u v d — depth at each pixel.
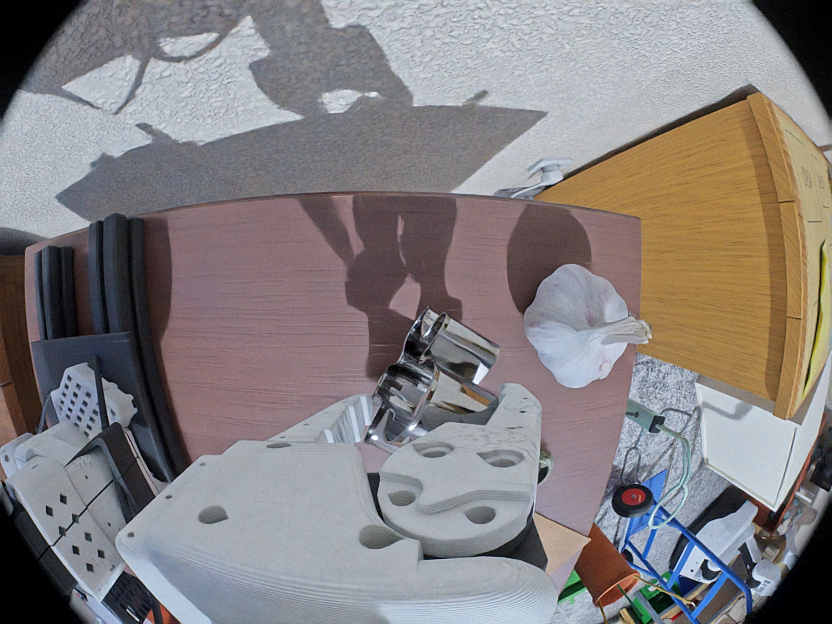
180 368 0.159
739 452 0.827
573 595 1.073
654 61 0.143
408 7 0.111
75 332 0.143
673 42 0.110
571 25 0.123
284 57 0.131
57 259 0.125
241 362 0.162
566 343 0.134
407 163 0.380
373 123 0.250
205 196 0.405
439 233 0.164
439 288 0.167
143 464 0.099
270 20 0.097
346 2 0.100
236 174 0.277
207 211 0.151
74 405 0.104
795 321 0.183
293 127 0.221
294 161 0.293
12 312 0.162
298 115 0.204
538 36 0.139
